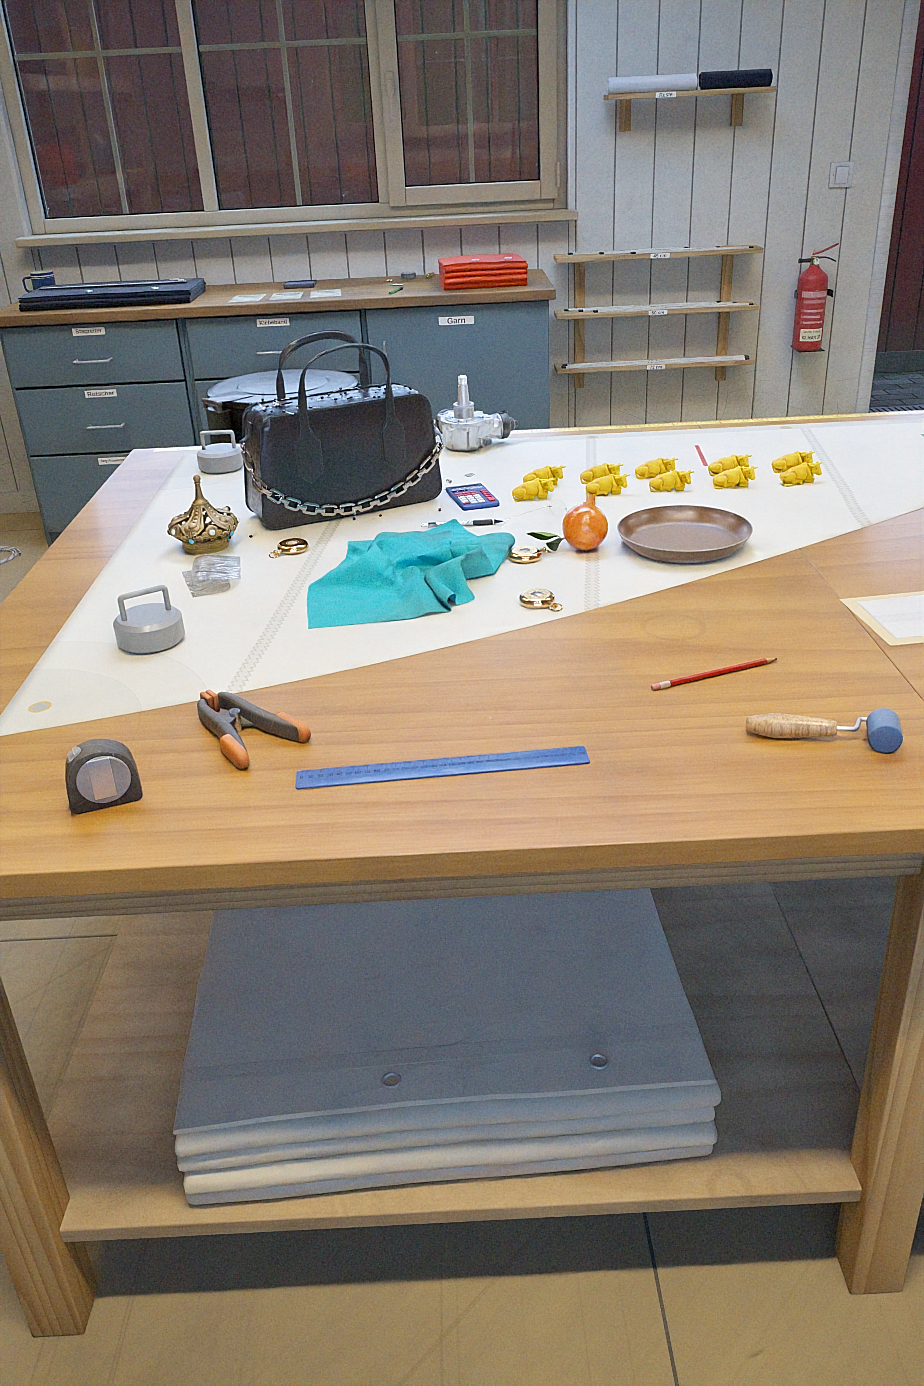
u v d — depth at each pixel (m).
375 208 4.149
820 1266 1.525
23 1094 1.325
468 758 1.198
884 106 3.994
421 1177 1.438
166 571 1.733
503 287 3.838
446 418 2.233
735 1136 1.496
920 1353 1.415
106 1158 1.509
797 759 1.173
